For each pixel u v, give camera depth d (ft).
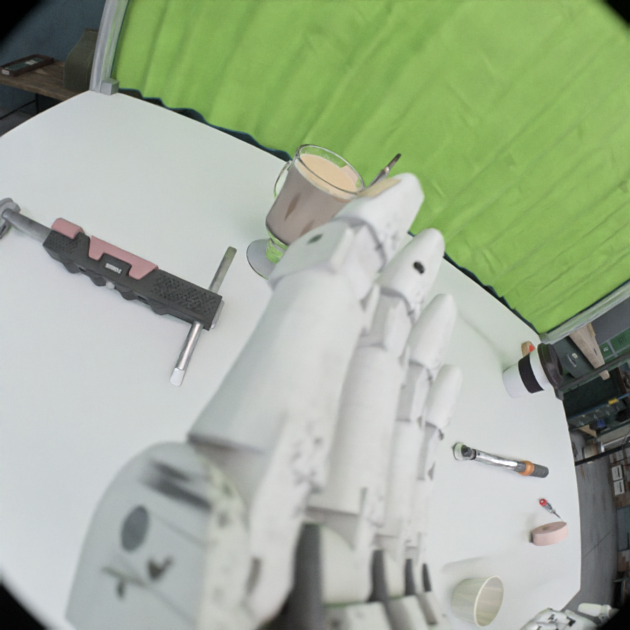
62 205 0.759
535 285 2.212
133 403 0.644
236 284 1.015
